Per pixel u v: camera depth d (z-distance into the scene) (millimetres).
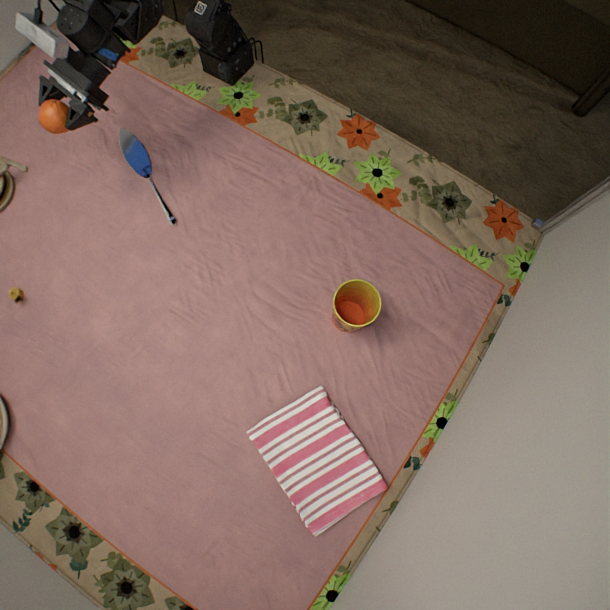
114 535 670
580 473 340
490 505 440
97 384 734
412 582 480
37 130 865
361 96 1791
